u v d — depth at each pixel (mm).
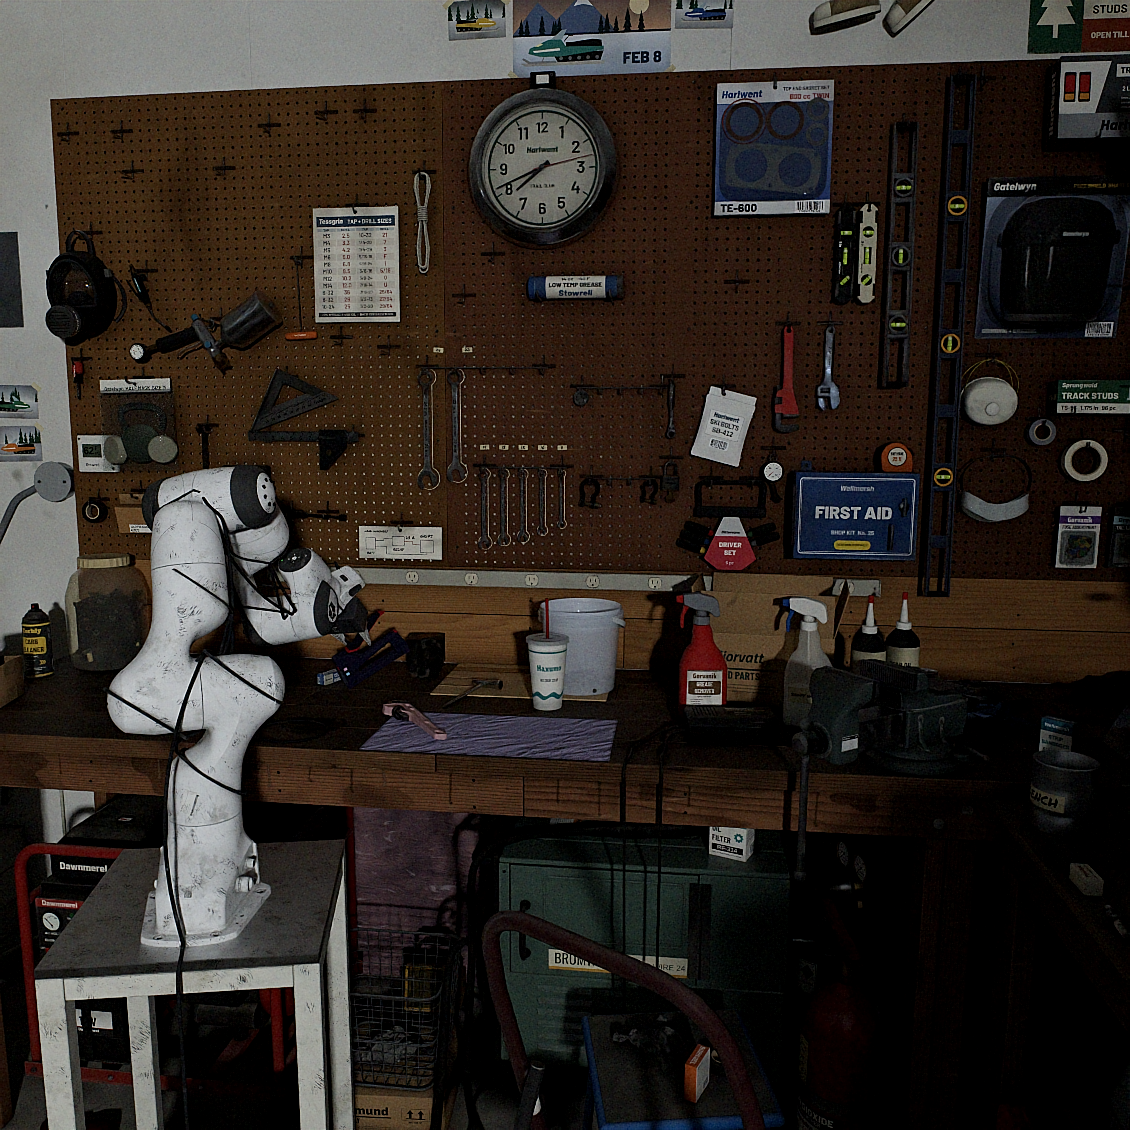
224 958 1355
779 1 2296
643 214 2381
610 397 2455
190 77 2496
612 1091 1633
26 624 2411
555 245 2397
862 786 1793
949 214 2266
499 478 2520
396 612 2609
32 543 2740
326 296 2488
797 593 2387
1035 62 2224
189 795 1453
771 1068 2040
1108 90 2133
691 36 2332
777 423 2370
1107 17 2212
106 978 1338
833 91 2248
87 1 2500
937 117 2267
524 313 2451
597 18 2351
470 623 2587
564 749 1920
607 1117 1571
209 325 2558
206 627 1474
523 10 2370
